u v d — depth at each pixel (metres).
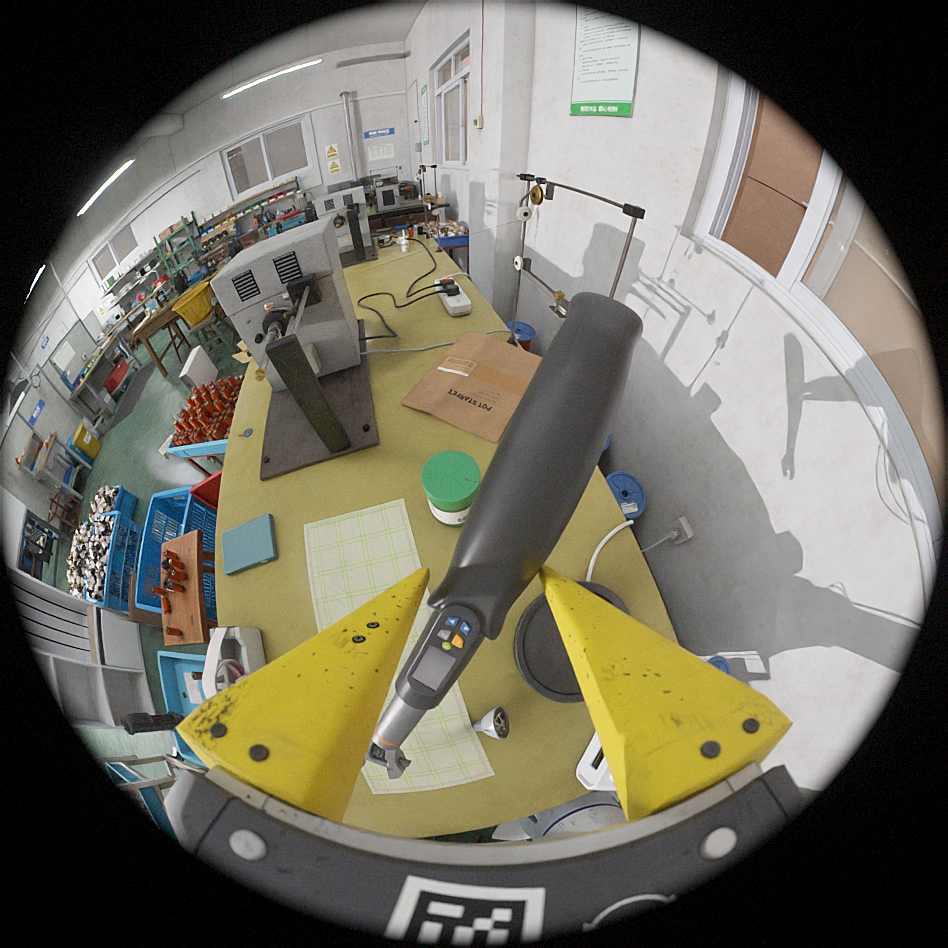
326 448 0.504
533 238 1.221
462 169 1.665
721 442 0.657
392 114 1.981
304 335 0.500
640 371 0.925
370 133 2.197
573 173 0.722
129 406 1.796
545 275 1.277
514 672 0.337
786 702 0.321
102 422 1.530
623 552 0.421
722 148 0.207
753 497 0.568
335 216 0.913
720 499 0.698
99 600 0.552
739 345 0.498
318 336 0.516
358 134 2.148
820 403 0.309
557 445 0.109
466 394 0.572
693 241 0.495
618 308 0.116
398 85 1.481
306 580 0.394
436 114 1.490
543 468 0.110
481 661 0.346
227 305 0.360
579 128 0.524
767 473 0.509
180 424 0.787
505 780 0.248
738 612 0.627
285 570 0.400
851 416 0.227
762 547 0.542
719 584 0.723
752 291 0.390
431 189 2.500
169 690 0.365
